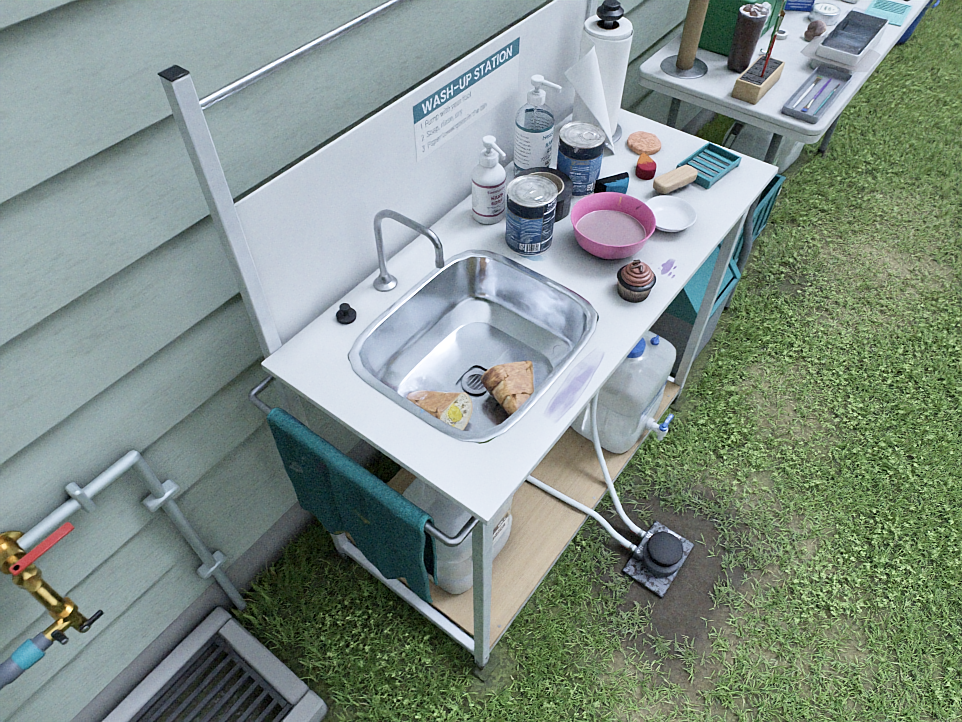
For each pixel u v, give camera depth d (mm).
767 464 1903
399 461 991
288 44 1015
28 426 969
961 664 1572
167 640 1500
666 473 1888
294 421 1092
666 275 1227
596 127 1328
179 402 1186
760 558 1721
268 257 1019
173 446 1234
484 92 1264
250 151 1056
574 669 1567
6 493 999
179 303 1085
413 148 1175
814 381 2068
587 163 1310
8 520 1020
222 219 905
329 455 1054
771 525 1781
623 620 1636
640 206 1257
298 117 1101
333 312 1172
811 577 1682
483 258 1259
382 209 1186
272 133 1074
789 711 1497
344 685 1547
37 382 952
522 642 1605
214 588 1552
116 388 1073
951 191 2641
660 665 1572
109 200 912
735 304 2272
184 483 1296
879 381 2056
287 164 1124
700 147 1475
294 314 1129
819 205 2615
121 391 1083
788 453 1925
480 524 1012
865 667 1568
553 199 1182
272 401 1396
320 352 1115
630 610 1651
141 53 853
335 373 1088
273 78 1034
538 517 1705
